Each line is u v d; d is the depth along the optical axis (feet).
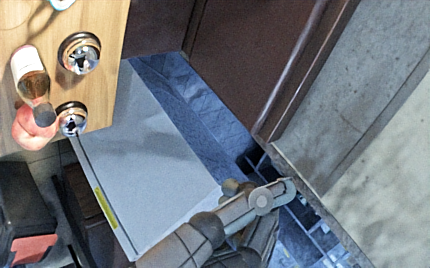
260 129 2.852
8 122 1.787
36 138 1.740
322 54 2.255
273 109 2.743
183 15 3.152
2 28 1.348
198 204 3.493
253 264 0.640
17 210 4.313
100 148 4.260
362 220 2.494
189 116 4.971
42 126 1.324
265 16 2.359
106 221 5.545
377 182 2.303
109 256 6.853
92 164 4.261
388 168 2.199
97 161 4.231
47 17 1.473
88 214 5.488
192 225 0.652
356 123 2.324
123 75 4.394
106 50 1.883
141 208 3.759
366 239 2.497
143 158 3.909
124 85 4.337
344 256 8.638
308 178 2.860
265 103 2.633
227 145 9.642
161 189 3.701
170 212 3.584
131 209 3.817
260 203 0.704
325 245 9.845
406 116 1.987
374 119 2.190
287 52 2.301
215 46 2.928
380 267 2.429
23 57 1.406
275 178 11.225
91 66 1.726
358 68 2.182
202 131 4.907
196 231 0.634
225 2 2.654
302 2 2.060
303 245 9.626
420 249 2.092
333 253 10.856
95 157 4.264
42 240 4.374
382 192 2.285
